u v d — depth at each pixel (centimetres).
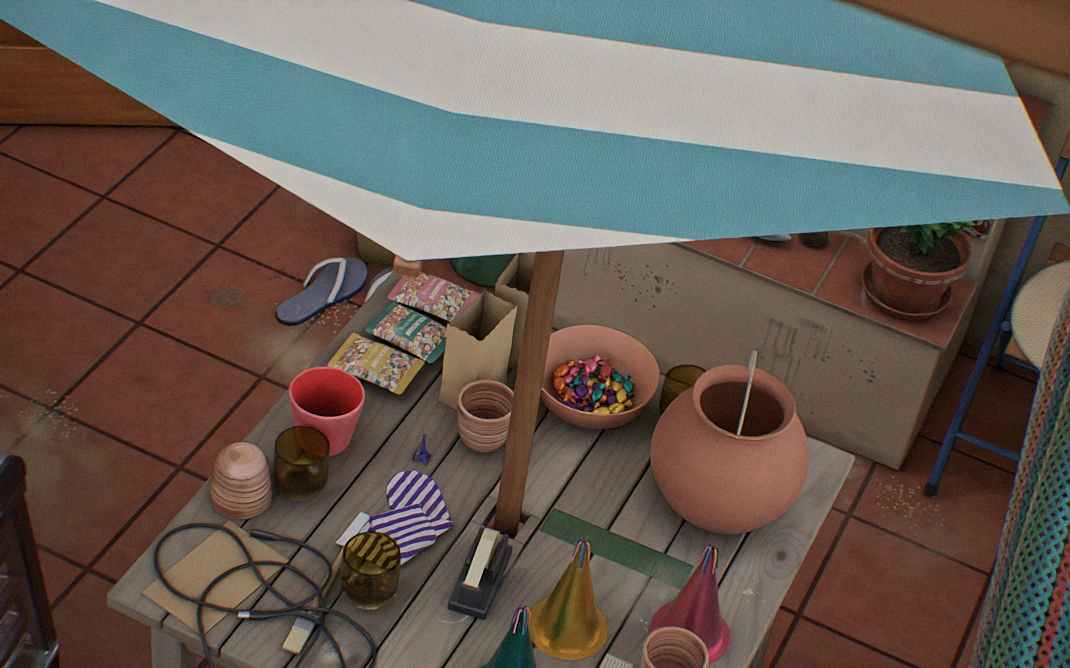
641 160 127.7
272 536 271.2
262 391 394.8
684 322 402.0
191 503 274.9
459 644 262.9
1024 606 282.1
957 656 366.9
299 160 124.5
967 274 391.8
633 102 130.0
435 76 127.2
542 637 264.3
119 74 131.5
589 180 125.6
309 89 128.1
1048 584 283.4
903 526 389.4
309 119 126.5
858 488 395.6
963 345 431.8
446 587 269.4
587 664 262.7
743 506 272.3
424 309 307.5
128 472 374.6
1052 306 372.4
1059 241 405.8
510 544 276.6
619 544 279.1
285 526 273.9
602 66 130.8
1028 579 288.2
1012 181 136.7
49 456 375.1
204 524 271.7
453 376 291.2
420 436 289.9
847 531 386.4
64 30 134.8
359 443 287.3
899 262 375.6
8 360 392.4
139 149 446.4
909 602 374.9
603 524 281.5
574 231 123.2
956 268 371.8
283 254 426.1
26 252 416.3
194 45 132.1
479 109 125.8
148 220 428.7
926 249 373.1
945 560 384.1
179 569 265.8
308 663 257.2
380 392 295.6
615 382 300.3
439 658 260.4
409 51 128.9
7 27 429.6
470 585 262.8
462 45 128.6
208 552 268.6
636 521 282.8
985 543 388.8
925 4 40.5
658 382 295.6
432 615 265.5
